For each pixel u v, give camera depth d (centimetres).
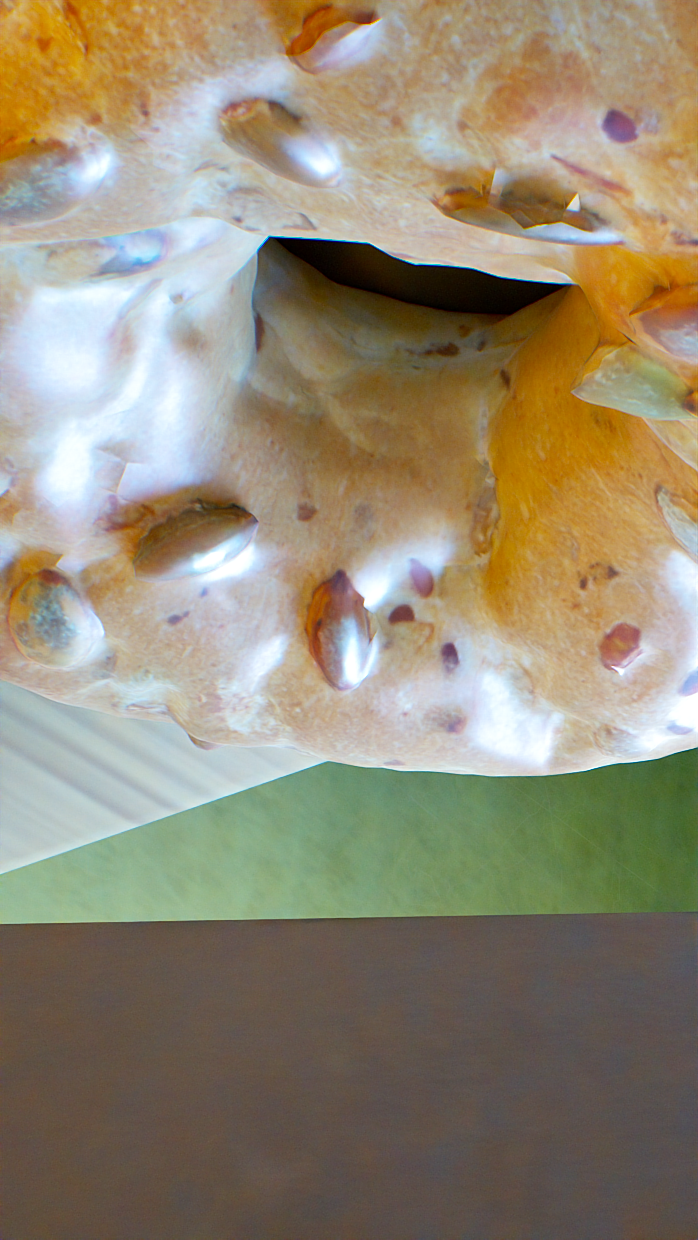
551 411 19.5
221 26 15.7
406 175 16.3
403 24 15.7
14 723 26.9
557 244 17.1
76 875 67.8
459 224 16.8
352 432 20.1
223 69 15.8
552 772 21.6
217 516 19.5
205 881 71.2
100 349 18.2
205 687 20.6
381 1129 5.1
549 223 16.3
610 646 20.2
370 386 20.2
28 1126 5.1
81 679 20.7
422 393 20.2
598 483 19.4
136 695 20.9
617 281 17.0
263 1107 5.2
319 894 74.4
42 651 20.2
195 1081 5.2
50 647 20.2
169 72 15.8
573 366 19.2
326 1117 5.1
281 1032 5.4
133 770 27.5
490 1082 5.3
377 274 21.0
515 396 19.8
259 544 19.9
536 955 5.7
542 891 82.0
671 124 16.1
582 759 21.4
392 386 20.2
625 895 85.2
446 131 16.1
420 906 77.5
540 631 20.3
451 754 21.2
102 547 19.7
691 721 20.9
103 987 5.5
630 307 17.0
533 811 82.5
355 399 20.2
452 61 15.8
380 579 20.2
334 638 20.2
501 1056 5.4
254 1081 5.2
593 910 83.7
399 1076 5.3
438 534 20.2
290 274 20.2
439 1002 5.5
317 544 20.0
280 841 73.7
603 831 85.0
